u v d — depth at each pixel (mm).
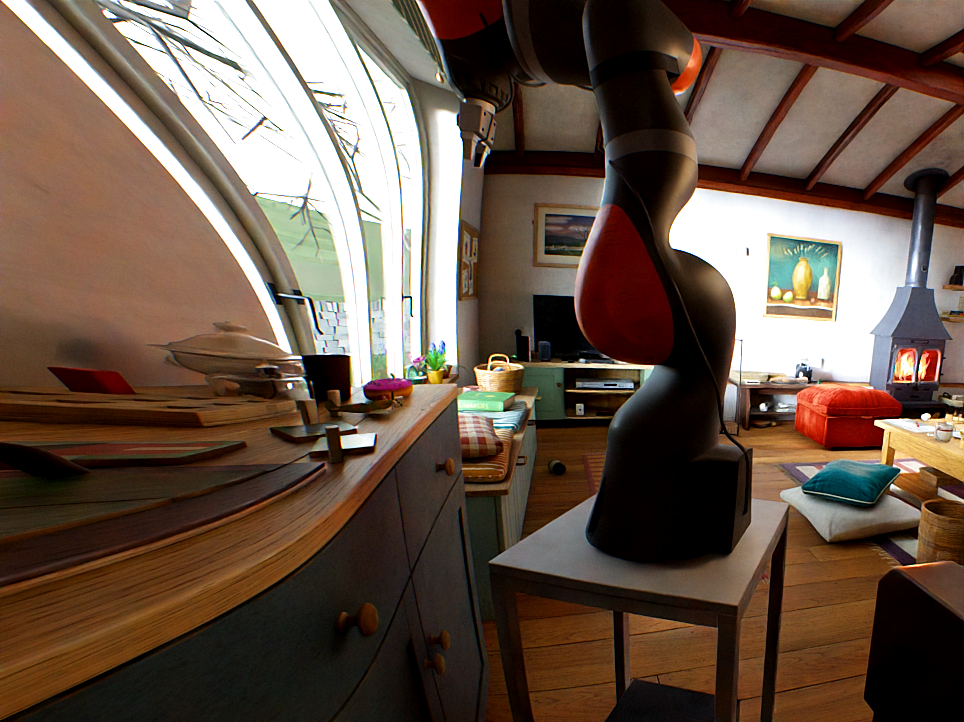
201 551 398
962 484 3032
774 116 3746
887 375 5022
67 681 324
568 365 4079
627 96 695
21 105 972
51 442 606
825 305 5130
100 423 704
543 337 4175
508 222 4000
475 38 844
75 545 394
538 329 4146
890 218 5149
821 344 5248
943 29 2702
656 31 683
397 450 713
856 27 2640
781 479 3373
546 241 4136
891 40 2912
